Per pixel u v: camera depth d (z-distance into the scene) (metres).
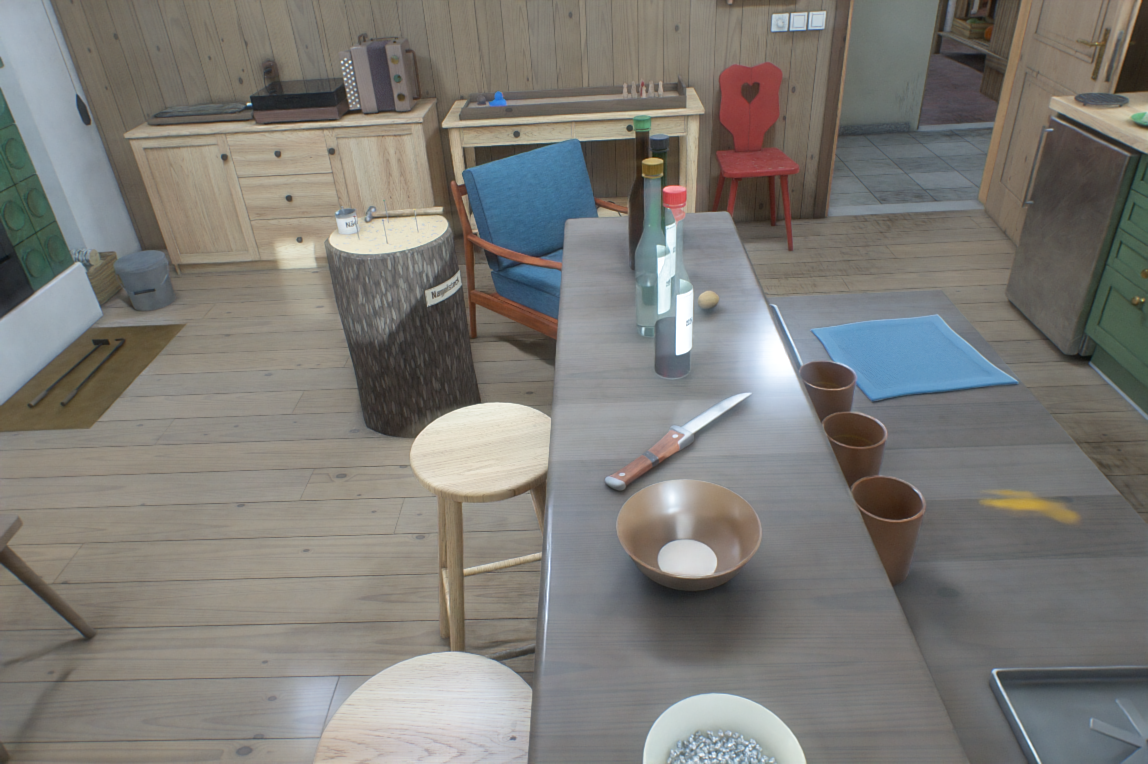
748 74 4.145
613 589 0.827
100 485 2.855
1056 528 1.148
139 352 3.706
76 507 2.756
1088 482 1.228
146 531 2.626
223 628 2.251
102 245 4.478
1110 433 2.770
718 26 4.116
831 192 5.013
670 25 4.119
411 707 1.145
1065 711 0.899
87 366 3.619
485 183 3.204
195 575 2.438
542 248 3.381
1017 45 4.244
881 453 1.155
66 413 3.283
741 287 1.418
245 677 2.103
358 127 4.010
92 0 4.114
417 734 1.108
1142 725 0.846
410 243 2.682
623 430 1.067
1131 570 1.073
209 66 4.276
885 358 1.566
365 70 3.965
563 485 0.976
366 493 2.728
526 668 2.074
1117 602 1.029
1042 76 3.859
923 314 1.718
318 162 4.110
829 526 0.888
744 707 0.649
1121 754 0.852
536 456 1.634
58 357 3.711
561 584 0.837
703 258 1.537
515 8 4.091
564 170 3.392
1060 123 3.111
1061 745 0.865
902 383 1.487
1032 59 3.985
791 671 0.729
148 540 2.588
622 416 1.096
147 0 4.108
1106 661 0.955
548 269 3.273
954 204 4.713
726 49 4.175
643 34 4.144
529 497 2.660
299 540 2.545
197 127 4.070
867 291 3.810
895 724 0.678
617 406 1.117
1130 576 1.064
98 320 4.037
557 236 3.407
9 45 3.823
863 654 0.741
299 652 2.162
